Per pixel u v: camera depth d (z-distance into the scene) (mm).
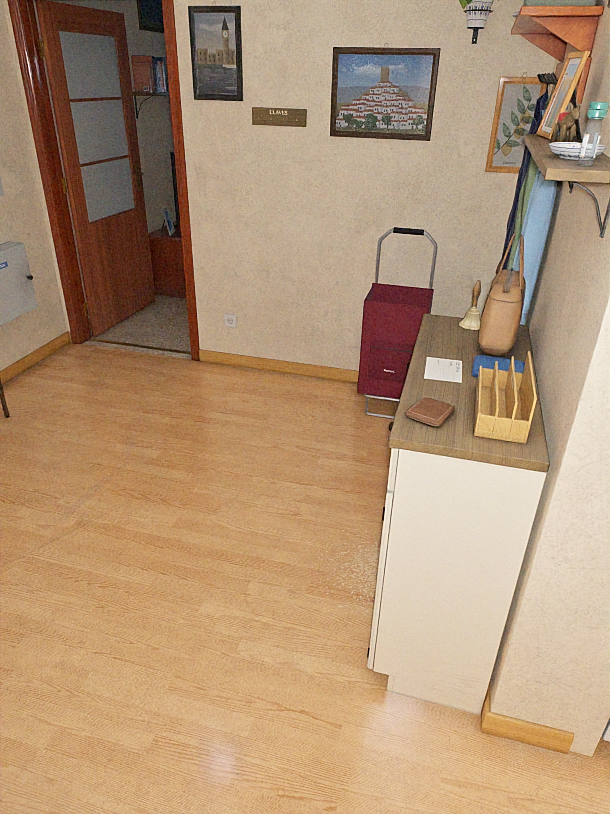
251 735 1731
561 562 1405
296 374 3806
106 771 1634
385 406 3470
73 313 4053
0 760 1654
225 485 2776
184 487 2756
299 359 3763
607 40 1498
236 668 1924
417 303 3247
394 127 2976
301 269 3473
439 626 1667
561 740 1677
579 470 1279
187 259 3627
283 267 3497
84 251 3983
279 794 1591
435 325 2040
